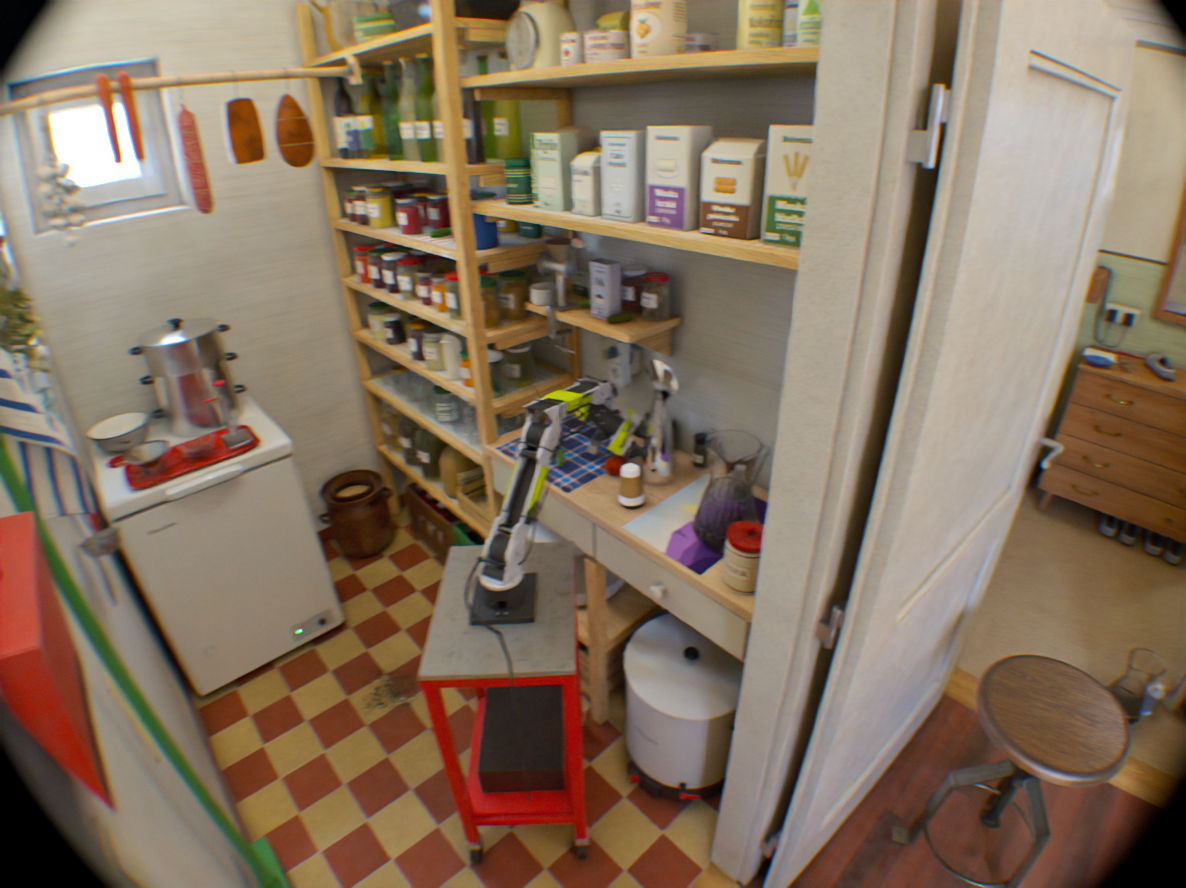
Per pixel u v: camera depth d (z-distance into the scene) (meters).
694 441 1.642
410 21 1.531
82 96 1.307
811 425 0.852
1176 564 2.383
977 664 2.030
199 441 1.802
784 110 1.202
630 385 1.835
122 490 1.619
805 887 1.419
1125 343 2.564
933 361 0.729
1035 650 2.061
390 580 2.507
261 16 1.887
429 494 2.604
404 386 2.528
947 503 1.054
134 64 1.758
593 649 1.742
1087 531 2.654
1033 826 1.205
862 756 1.424
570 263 1.589
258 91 1.970
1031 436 1.351
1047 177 0.854
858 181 0.691
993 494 1.325
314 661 2.115
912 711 1.651
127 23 1.614
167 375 1.799
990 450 1.150
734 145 1.007
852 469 0.860
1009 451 1.287
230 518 1.823
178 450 1.819
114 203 1.863
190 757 1.338
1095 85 0.869
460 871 1.478
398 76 2.008
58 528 1.021
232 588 1.893
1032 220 0.863
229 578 1.876
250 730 1.843
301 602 2.094
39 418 0.810
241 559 1.888
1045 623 2.173
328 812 1.611
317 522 2.678
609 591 1.875
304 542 2.034
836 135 0.690
